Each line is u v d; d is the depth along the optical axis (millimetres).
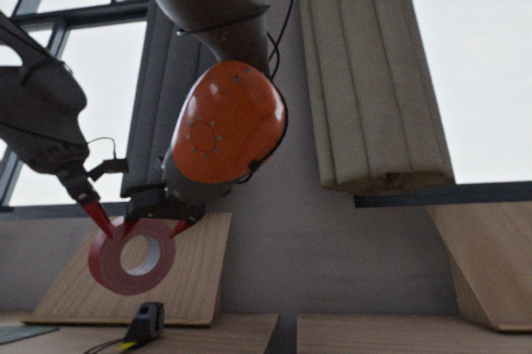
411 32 822
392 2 820
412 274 711
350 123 709
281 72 1022
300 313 689
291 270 756
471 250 588
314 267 751
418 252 729
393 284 708
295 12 1131
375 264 732
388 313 686
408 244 740
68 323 563
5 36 388
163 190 399
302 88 981
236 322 583
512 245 586
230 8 265
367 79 722
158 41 902
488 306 498
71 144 431
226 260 790
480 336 449
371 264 734
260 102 257
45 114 416
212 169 299
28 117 403
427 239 738
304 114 939
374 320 587
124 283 452
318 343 415
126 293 453
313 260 758
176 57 841
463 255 581
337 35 825
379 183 719
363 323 557
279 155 893
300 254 769
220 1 255
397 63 730
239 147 272
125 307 580
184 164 309
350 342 418
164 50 879
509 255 569
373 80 715
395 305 690
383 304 694
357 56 761
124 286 451
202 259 654
